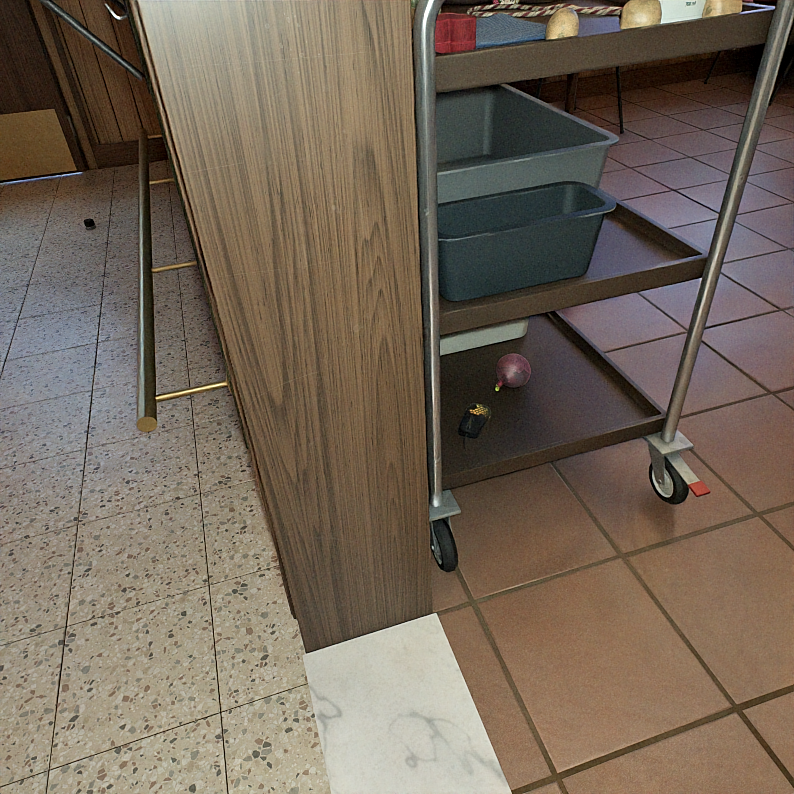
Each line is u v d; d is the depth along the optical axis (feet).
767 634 3.527
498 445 4.077
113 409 5.454
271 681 3.462
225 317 2.268
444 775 3.043
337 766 3.101
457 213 3.394
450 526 3.850
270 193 2.069
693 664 3.412
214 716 3.333
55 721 3.372
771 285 6.453
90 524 4.434
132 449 5.030
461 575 3.934
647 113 11.383
